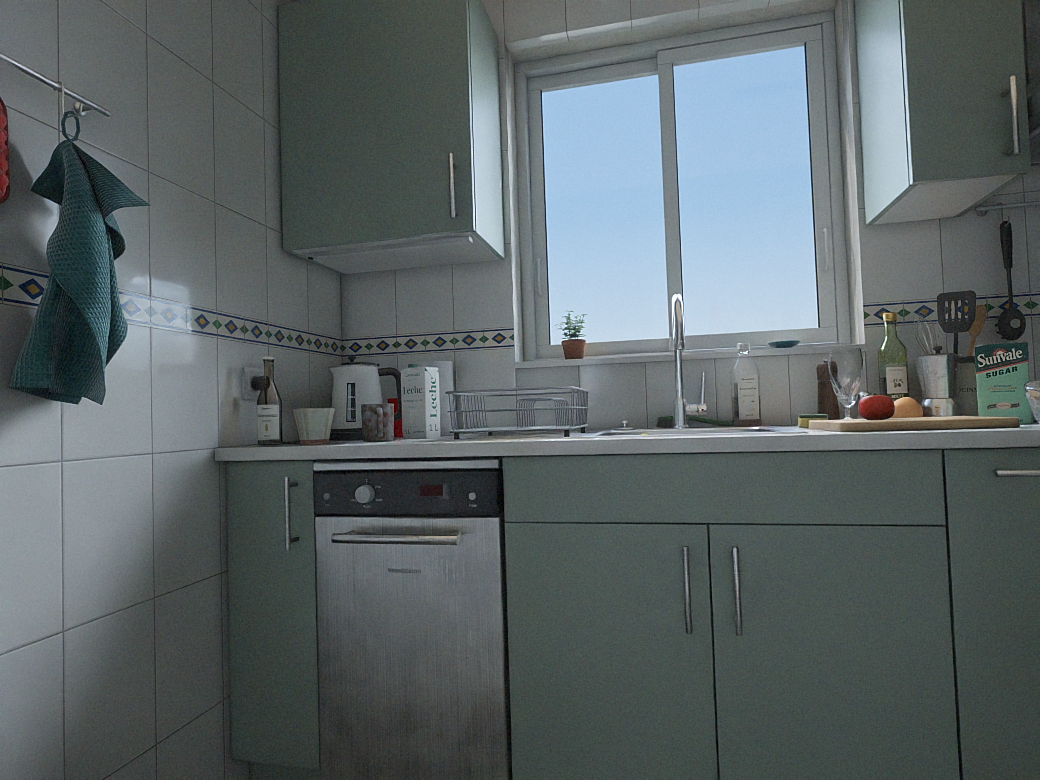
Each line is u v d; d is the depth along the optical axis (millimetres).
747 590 1216
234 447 1477
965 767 1122
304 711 1433
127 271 1249
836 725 1173
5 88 1027
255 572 1472
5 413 1006
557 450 1274
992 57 1360
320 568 1419
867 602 1166
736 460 1227
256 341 1638
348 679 1396
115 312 1094
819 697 1181
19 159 1045
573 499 1300
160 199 1340
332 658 1407
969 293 1457
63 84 1079
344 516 1411
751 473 1220
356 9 1726
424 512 1360
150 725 1259
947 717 1131
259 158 1683
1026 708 1103
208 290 1472
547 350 2077
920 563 1147
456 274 1991
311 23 1758
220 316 1508
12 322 1022
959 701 1127
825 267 1836
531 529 1319
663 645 1250
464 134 1642
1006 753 1108
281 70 1777
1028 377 1297
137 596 1241
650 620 1258
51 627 1066
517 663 1319
